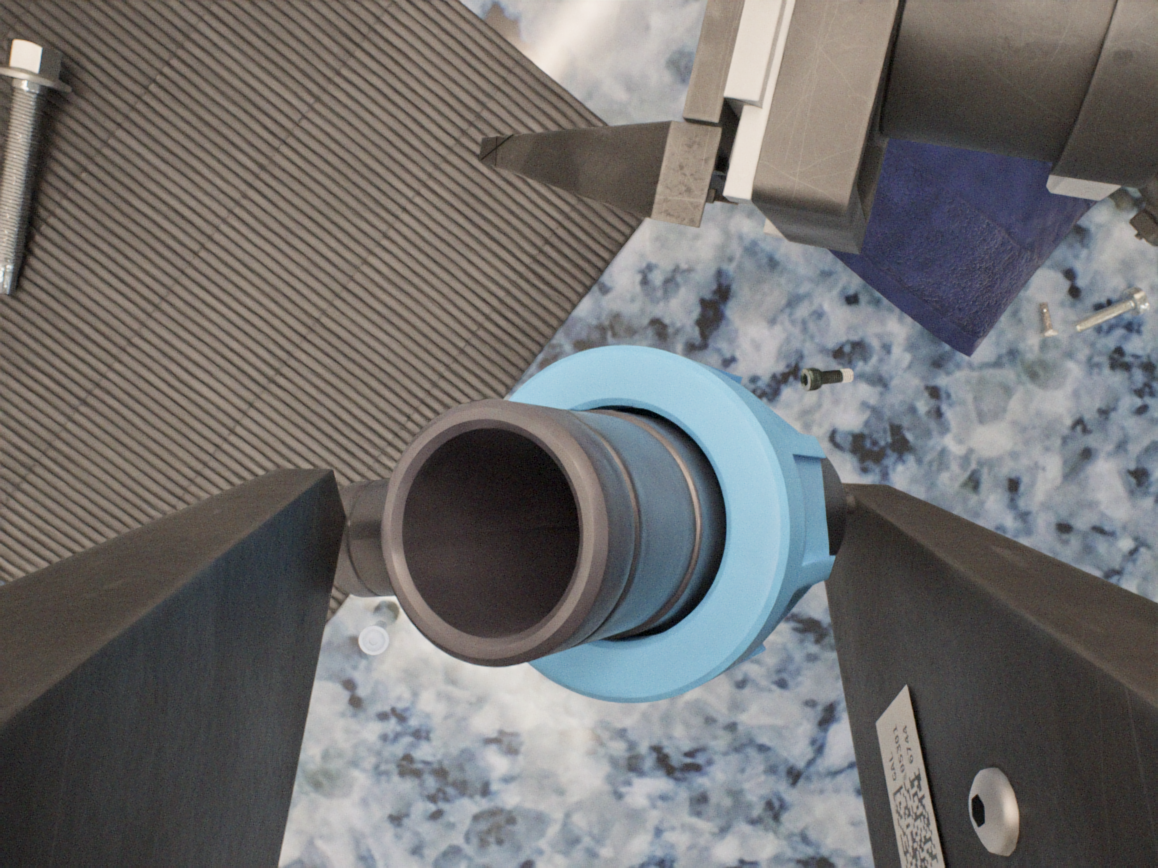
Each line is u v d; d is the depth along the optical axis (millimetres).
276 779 92
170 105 376
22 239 369
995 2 169
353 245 386
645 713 416
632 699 70
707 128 181
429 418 394
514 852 417
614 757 417
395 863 413
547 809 416
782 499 65
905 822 87
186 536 80
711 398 68
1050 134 182
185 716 68
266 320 386
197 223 380
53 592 65
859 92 172
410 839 413
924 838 82
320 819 409
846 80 173
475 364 394
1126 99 168
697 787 421
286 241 383
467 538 65
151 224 379
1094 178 189
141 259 380
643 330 401
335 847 411
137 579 68
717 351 404
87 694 54
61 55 358
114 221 378
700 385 68
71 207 376
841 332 408
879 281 386
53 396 382
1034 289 412
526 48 387
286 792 95
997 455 418
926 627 84
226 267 383
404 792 411
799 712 421
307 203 383
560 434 53
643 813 420
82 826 54
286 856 409
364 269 387
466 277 390
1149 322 418
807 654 419
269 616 88
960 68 177
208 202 380
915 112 188
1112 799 56
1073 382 417
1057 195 368
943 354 412
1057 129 180
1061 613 67
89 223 377
